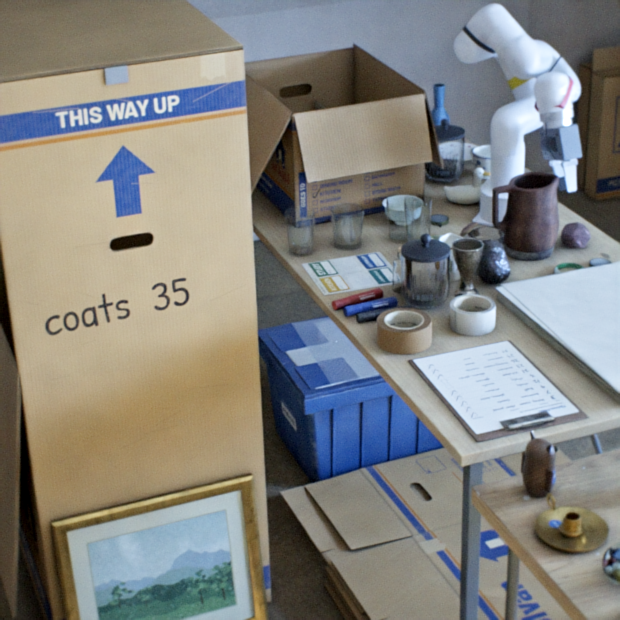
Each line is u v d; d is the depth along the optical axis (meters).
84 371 2.883
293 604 3.312
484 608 3.153
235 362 3.008
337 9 4.962
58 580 3.072
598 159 5.372
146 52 2.689
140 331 2.892
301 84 3.762
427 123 3.450
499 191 3.135
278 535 3.559
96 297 2.824
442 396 2.655
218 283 2.913
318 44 4.991
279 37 4.925
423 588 3.223
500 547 3.353
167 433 3.019
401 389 2.693
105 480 3.010
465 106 5.318
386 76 3.569
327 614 3.276
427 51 5.162
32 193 2.683
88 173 2.708
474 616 2.702
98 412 2.934
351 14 4.990
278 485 3.761
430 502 3.535
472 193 3.467
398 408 3.710
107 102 2.664
